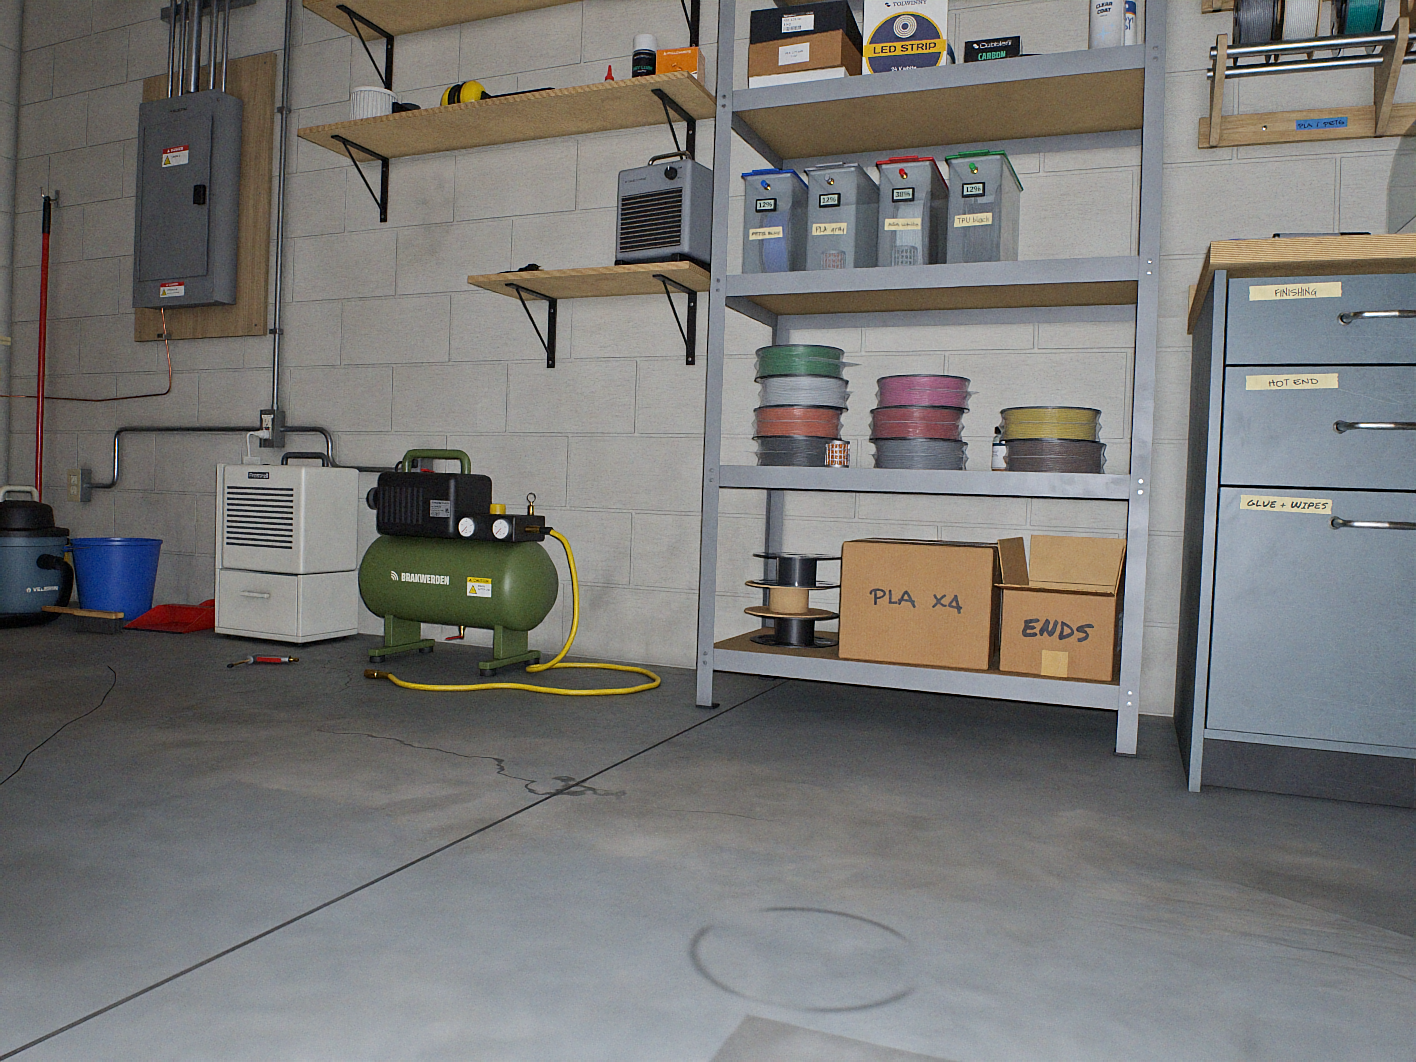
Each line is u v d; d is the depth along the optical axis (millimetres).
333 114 3118
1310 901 1179
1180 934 1081
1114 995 940
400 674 2461
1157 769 1785
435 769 1640
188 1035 812
